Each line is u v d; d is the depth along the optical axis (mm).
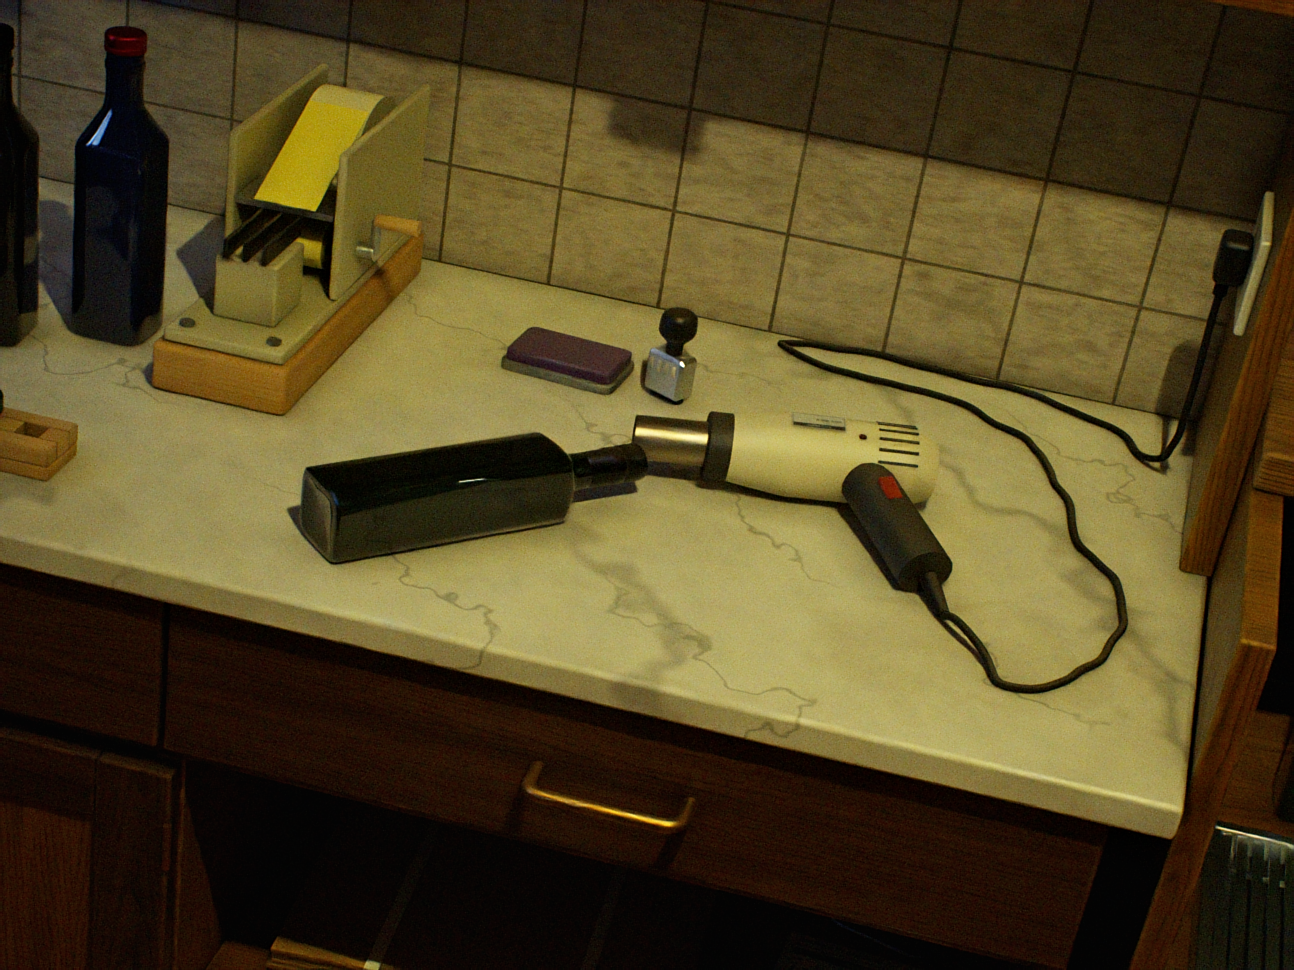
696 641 1681
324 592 1674
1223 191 1999
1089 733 1641
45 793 1823
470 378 2002
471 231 2182
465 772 1717
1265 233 1803
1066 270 2066
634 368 2060
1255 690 1556
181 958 1924
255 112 2173
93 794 1813
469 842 2143
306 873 2120
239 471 1811
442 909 2055
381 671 1689
